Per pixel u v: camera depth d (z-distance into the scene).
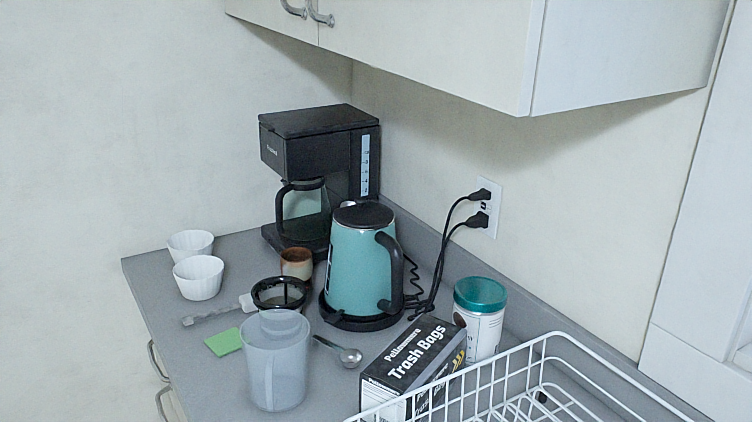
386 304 1.125
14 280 1.285
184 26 1.274
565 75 0.613
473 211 1.222
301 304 1.104
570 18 0.586
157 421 1.619
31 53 1.145
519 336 1.147
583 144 0.948
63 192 1.270
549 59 0.592
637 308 0.923
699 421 0.848
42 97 1.183
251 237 1.501
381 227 1.095
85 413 1.494
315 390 1.006
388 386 0.885
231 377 1.030
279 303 1.180
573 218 0.997
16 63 1.139
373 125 1.343
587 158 0.947
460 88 0.666
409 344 0.975
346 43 0.865
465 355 1.036
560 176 1.003
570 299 1.040
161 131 1.331
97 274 1.377
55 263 1.317
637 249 0.901
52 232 1.289
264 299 1.157
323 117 1.336
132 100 1.274
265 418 0.946
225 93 1.376
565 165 0.989
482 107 1.135
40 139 1.209
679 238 0.819
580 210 0.981
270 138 1.310
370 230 1.095
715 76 0.751
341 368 1.059
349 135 1.316
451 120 1.224
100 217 1.331
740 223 0.744
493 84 0.620
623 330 0.955
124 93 1.261
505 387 0.945
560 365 1.066
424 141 1.321
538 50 0.585
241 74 1.379
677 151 0.815
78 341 1.413
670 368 0.873
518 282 1.147
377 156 1.379
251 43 1.365
